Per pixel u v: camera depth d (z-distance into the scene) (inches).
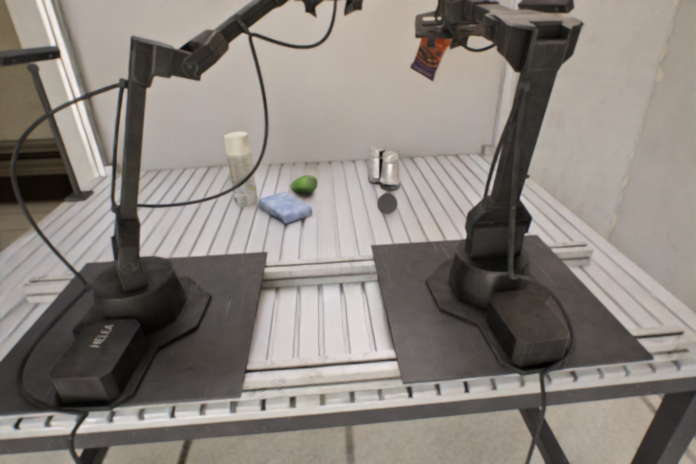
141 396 22.26
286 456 58.19
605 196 71.78
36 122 23.38
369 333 29.60
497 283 26.55
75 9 49.03
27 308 31.96
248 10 23.25
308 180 48.82
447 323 26.95
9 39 186.06
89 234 42.44
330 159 60.79
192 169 58.91
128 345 22.85
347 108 57.53
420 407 25.66
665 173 61.85
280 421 25.12
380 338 28.46
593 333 25.78
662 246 63.18
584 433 60.16
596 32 58.85
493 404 26.18
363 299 33.03
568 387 25.48
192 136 57.41
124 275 24.68
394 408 25.48
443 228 42.09
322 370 24.00
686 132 57.70
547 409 63.95
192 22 50.83
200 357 24.72
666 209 62.03
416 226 42.57
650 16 58.32
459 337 25.79
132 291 25.22
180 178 55.90
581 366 23.61
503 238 27.15
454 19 28.47
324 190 51.24
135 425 23.63
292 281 33.70
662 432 30.82
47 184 152.23
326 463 57.18
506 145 23.36
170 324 26.82
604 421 61.80
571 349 22.96
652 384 26.77
